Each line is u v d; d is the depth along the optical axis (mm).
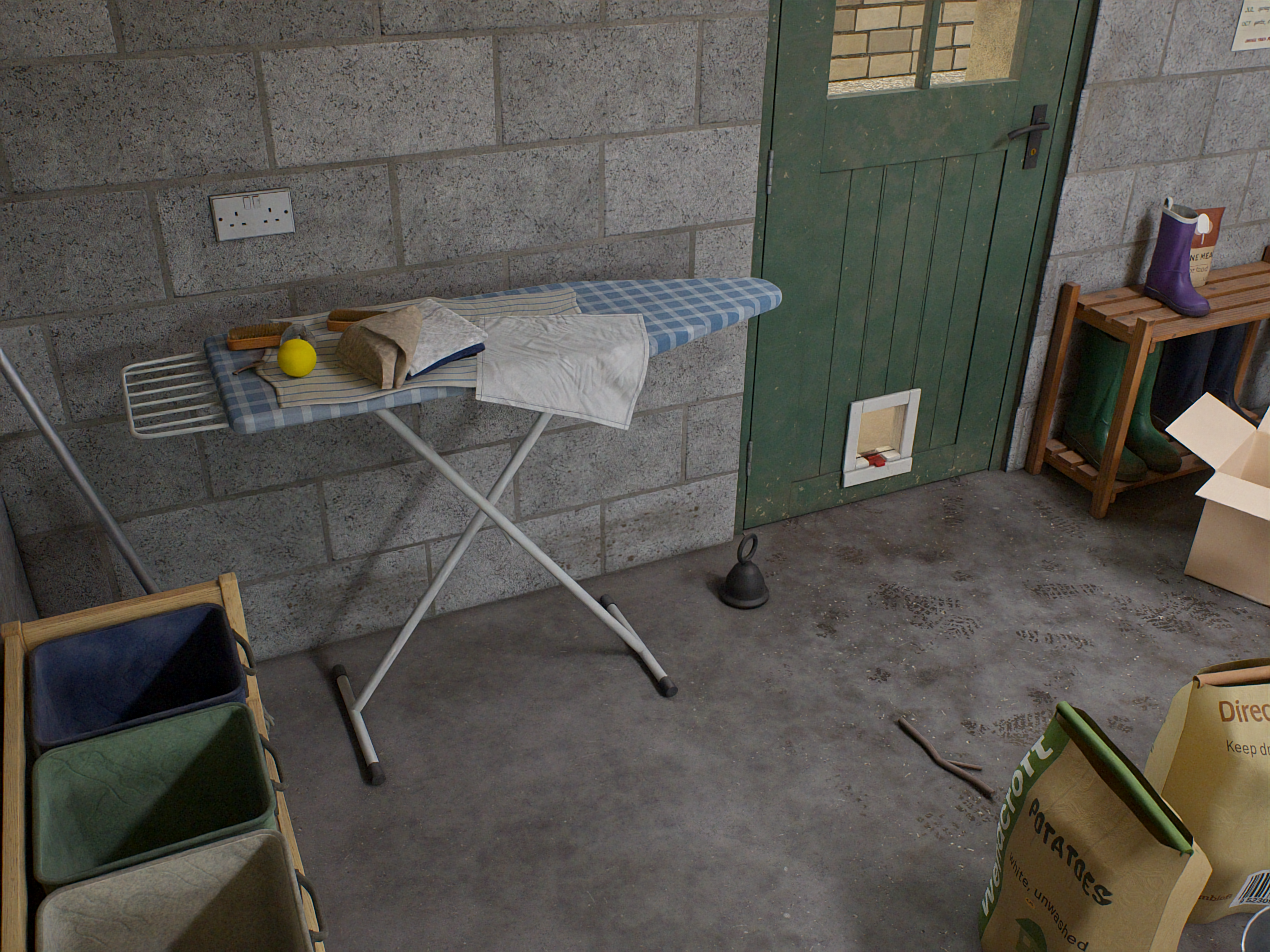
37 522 2313
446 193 2350
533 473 2763
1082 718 1913
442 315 2110
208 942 1560
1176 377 3427
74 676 1889
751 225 2693
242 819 1827
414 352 1982
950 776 2401
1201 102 3107
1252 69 3131
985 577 3016
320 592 2667
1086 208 3112
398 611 2785
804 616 2865
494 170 2370
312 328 2191
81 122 2015
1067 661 2726
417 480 2636
